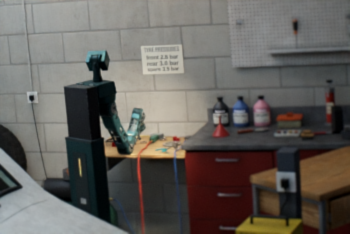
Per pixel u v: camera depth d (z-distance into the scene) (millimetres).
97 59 5098
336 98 5476
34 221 3041
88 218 3242
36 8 6288
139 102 6051
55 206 3259
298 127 5396
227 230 5244
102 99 5120
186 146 5272
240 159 5155
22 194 3234
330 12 5402
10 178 3273
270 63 5607
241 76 5725
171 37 5895
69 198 6030
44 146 6407
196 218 5319
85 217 3243
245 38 5656
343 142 4882
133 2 5976
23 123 6456
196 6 5793
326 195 3727
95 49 6138
